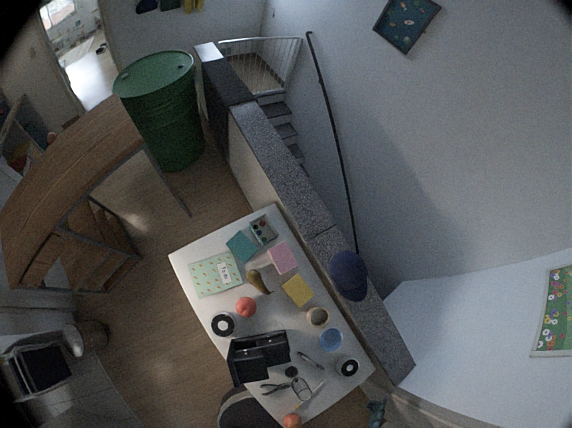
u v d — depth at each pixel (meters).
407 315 1.356
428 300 1.348
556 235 0.548
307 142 2.439
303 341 0.775
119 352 0.965
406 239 1.770
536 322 0.418
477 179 0.969
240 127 0.948
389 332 0.825
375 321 0.825
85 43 1.634
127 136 0.582
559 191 0.481
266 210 0.914
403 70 1.024
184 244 1.422
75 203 0.473
